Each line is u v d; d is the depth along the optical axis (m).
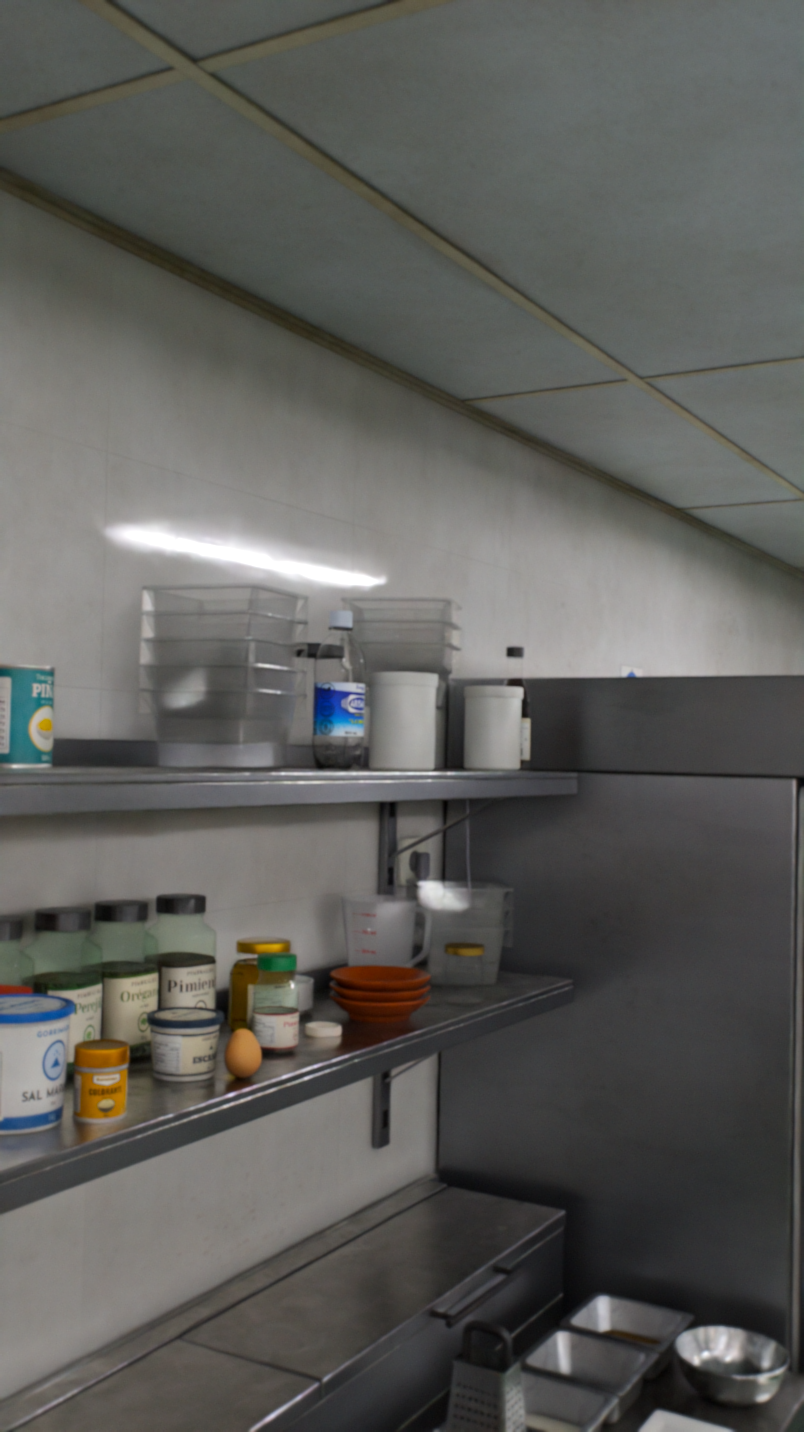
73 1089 1.530
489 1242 2.190
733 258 1.832
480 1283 2.073
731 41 1.283
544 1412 1.991
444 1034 1.956
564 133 1.476
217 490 1.977
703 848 2.315
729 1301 2.269
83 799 1.319
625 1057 2.373
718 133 1.470
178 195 1.665
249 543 2.045
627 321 2.103
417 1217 2.300
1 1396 1.636
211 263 1.894
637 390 2.495
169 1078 1.574
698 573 3.877
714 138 1.481
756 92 1.379
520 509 2.859
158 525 1.866
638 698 2.382
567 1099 2.426
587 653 3.179
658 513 3.587
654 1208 2.339
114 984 1.663
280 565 2.114
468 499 2.656
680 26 1.259
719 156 1.525
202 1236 1.961
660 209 1.674
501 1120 2.490
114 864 1.795
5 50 1.331
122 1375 1.703
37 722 1.474
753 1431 1.995
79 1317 1.747
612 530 3.307
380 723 1.915
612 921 2.393
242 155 1.549
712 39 1.280
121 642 1.803
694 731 2.329
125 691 1.811
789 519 3.789
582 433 2.835
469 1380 1.761
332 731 1.849
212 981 1.793
